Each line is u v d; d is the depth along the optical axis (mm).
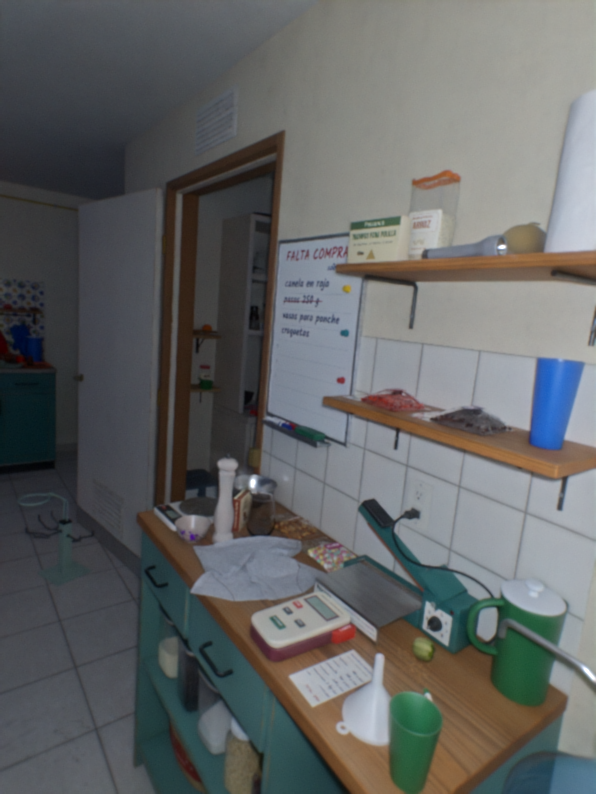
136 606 2472
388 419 956
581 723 877
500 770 778
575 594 871
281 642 894
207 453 3389
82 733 1746
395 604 1039
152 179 2519
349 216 1319
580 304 850
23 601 2445
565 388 760
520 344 939
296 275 1505
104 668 2050
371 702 771
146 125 2488
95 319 2906
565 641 889
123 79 1997
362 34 1259
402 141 1161
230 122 1821
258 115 1673
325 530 1443
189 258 2463
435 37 1078
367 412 1003
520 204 932
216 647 1079
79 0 1502
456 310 1053
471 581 1042
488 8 976
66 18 1605
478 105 998
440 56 1069
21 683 1944
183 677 1384
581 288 848
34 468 4198
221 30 1583
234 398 3078
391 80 1184
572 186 719
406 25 1143
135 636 2254
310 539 1400
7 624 2272
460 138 1033
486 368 995
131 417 2654
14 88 2199
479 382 1009
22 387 3960
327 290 1385
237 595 1094
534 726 819
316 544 1373
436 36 1076
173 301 2447
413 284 1120
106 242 2731
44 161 3366
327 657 927
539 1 896
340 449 1375
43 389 4047
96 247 2828
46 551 2924
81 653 2124
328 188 1386
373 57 1230
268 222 2916
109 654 2131
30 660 2065
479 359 1007
